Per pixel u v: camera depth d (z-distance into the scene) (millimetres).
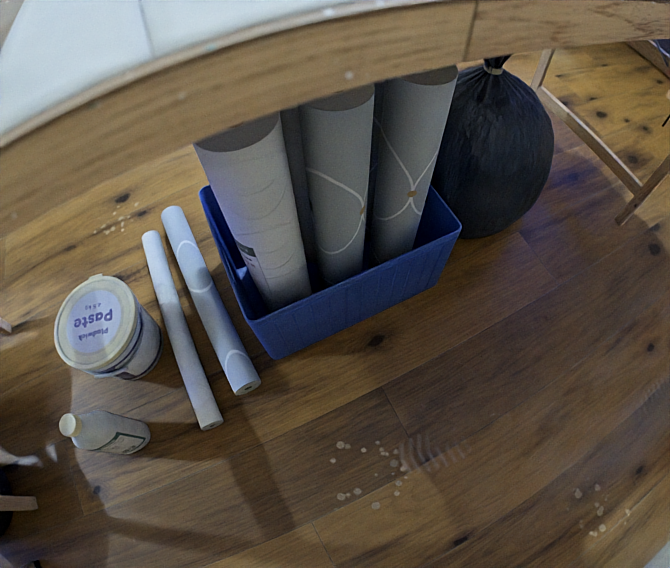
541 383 801
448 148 710
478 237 930
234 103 148
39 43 139
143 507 672
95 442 572
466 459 732
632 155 1152
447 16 154
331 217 575
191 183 1046
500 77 635
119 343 654
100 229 977
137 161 147
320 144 443
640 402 773
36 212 136
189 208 1005
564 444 739
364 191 553
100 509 661
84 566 600
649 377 800
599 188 1067
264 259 565
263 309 863
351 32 143
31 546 602
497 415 772
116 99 119
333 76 160
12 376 778
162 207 1008
